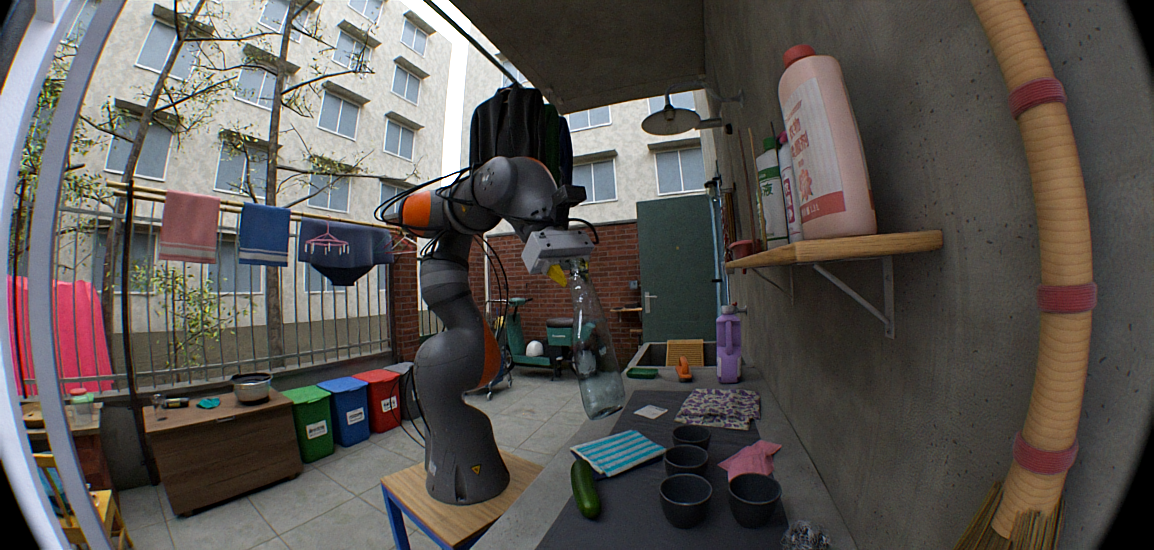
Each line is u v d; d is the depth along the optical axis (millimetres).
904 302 280
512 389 3437
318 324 8235
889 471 259
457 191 712
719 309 3100
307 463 1566
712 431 754
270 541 840
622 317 3974
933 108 196
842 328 457
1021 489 55
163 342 3719
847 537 297
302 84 3687
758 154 1009
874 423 320
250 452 1170
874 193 338
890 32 227
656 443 731
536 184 582
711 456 633
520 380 3771
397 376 2398
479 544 401
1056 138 57
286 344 5154
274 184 3668
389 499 711
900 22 205
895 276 300
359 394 2055
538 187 581
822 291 551
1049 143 62
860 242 244
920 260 249
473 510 643
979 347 155
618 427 845
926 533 157
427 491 703
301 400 1630
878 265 341
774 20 576
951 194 192
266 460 1239
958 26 132
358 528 1109
